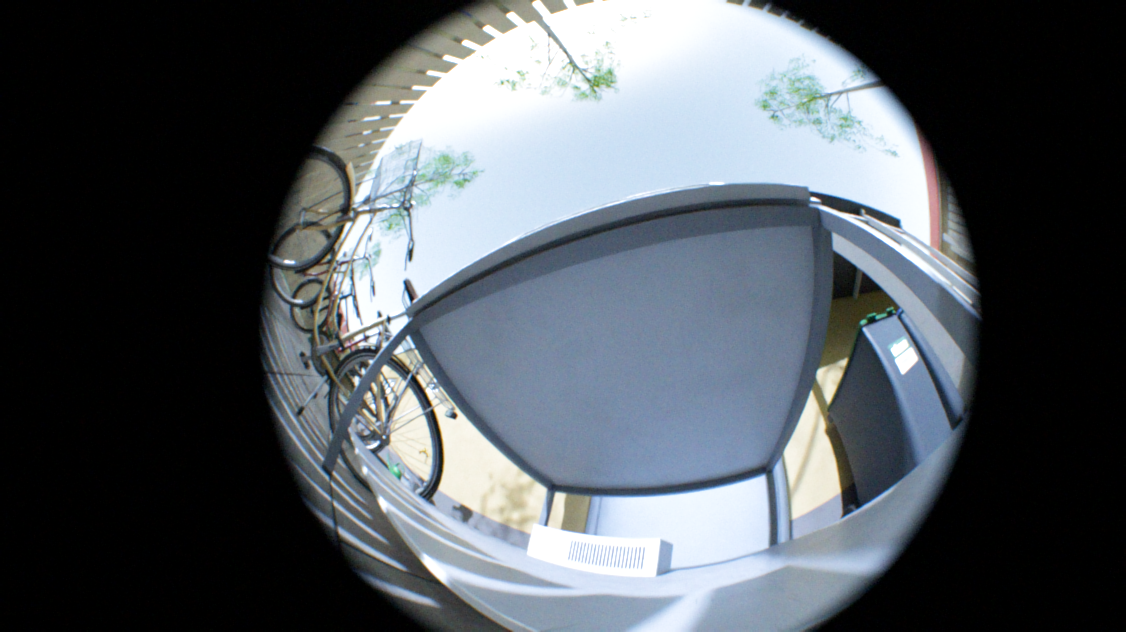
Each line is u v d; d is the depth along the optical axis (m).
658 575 0.326
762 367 0.546
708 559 0.664
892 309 0.552
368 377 0.341
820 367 1.454
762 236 0.381
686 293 0.468
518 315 0.536
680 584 0.167
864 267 0.473
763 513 0.793
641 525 1.000
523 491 1.316
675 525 0.947
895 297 0.288
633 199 0.365
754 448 0.769
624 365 0.581
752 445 0.755
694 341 0.525
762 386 0.582
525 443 0.880
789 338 0.492
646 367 0.577
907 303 0.213
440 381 0.681
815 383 1.365
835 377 1.293
